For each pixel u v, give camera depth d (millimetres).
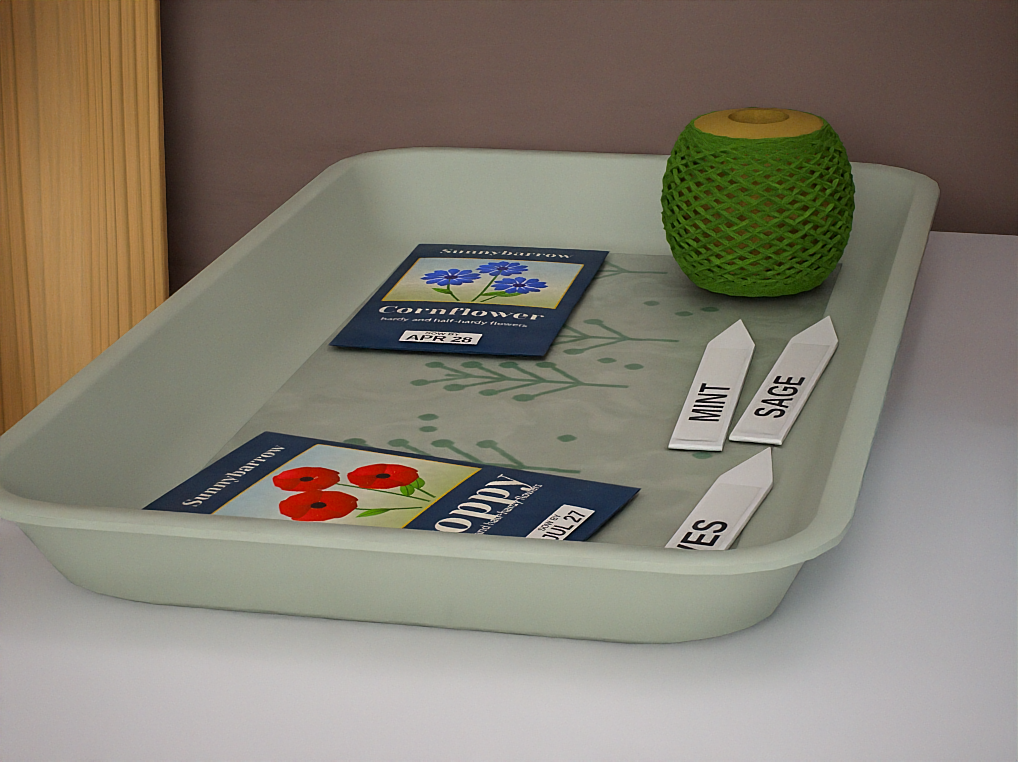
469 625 614
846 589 640
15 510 615
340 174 931
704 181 849
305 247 878
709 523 669
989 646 606
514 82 1002
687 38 977
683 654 605
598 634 606
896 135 967
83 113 1019
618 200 943
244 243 842
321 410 770
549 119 1003
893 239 881
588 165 947
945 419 759
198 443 744
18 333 1052
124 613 636
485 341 821
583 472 714
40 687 596
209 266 816
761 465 710
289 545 607
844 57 962
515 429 750
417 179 959
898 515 687
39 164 1030
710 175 847
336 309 871
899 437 745
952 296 879
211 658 609
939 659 599
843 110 969
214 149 1048
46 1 1011
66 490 674
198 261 1068
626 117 994
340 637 619
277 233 859
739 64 974
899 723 568
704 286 870
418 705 582
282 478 705
